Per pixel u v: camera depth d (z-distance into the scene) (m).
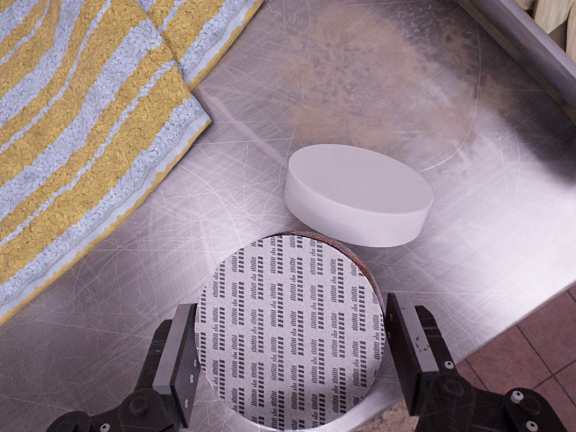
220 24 0.244
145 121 0.234
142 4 0.245
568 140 0.215
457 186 0.222
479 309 0.215
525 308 0.211
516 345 0.985
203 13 0.245
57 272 0.248
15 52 0.265
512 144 0.219
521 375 0.977
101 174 0.246
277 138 0.239
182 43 0.247
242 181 0.240
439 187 0.223
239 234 0.237
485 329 0.213
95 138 0.245
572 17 0.203
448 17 0.231
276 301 0.138
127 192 0.244
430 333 0.133
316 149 0.208
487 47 0.226
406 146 0.228
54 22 0.253
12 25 0.268
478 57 0.226
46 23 0.260
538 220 0.214
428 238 0.222
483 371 0.990
